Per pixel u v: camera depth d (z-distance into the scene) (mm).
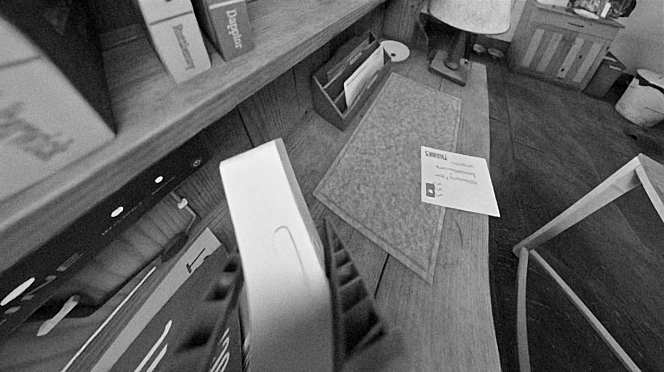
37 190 55
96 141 65
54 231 56
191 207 244
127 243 184
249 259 75
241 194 89
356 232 275
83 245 139
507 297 575
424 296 209
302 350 65
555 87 1671
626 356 479
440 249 254
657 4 1337
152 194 173
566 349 520
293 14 212
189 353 54
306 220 103
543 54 1661
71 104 58
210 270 211
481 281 220
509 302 567
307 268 79
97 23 141
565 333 537
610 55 1508
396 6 805
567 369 501
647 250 696
